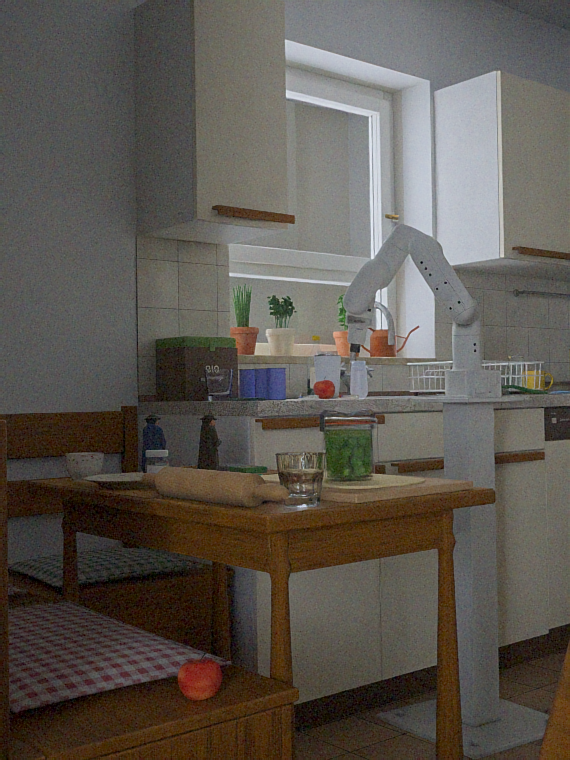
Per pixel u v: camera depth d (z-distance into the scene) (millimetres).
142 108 2910
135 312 2932
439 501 1735
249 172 2806
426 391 3460
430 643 2882
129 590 2312
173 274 3015
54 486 2058
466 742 2498
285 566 1566
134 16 2946
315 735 2601
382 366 3592
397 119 3940
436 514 1812
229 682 1524
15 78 2704
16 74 2706
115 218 2896
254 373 2813
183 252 3041
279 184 2877
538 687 2990
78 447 2757
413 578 2842
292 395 3110
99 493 1902
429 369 3756
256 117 2827
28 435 2661
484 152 3617
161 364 2880
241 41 2799
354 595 2690
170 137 2789
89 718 1364
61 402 2770
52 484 2071
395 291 3941
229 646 2409
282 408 2515
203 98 2708
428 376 3448
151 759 1321
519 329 4123
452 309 2579
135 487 1947
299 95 3635
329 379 2944
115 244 2894
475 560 2625
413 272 3872
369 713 2773
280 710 1467
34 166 2734
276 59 2881
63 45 2800
